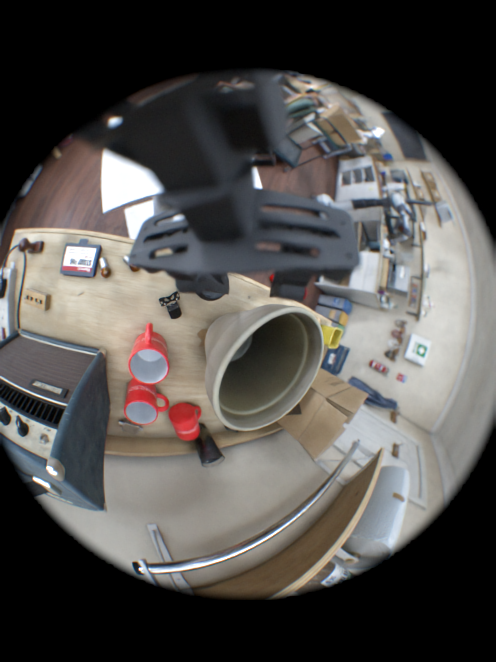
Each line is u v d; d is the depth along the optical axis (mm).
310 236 61
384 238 1057
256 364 413
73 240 132
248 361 427
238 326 194
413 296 1067
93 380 170
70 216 353
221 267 67
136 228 739
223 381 339
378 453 293
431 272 786
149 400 261
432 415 605
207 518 190
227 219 52
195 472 343
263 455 497
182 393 394
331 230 60
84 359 186
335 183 1518
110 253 200
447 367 581
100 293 214
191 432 355
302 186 1269
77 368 155
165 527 118
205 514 202
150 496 194
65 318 173
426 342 851
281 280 95
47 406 60
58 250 114
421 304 880
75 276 166
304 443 352
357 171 1101
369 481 181
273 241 64
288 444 586
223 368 174
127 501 139
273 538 139
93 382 169
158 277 275
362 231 1318
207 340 310
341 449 548
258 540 84
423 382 852
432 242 650
